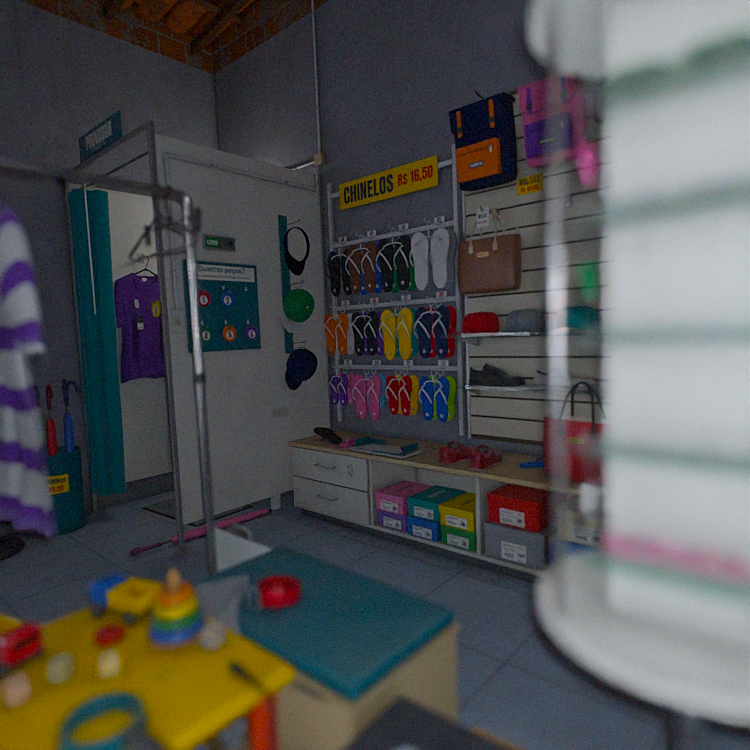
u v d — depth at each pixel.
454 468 2.340
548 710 1.467
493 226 2.533
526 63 2.376
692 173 0.547
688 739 0.652
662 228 0.570
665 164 0.563
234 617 1.175
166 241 2.548
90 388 3.117
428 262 2.685
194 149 2.645
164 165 2.530
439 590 2.167
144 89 3.548
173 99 3.703
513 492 2.287
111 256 3.137
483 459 2.290
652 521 0.604
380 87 2.925
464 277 2.509
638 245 0.587
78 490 3.051
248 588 1.231
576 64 0.727
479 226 2.438
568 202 2.287
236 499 2.887
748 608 0.550
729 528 0.554
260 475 3.003
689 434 0.571
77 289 3.139
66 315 3.227
